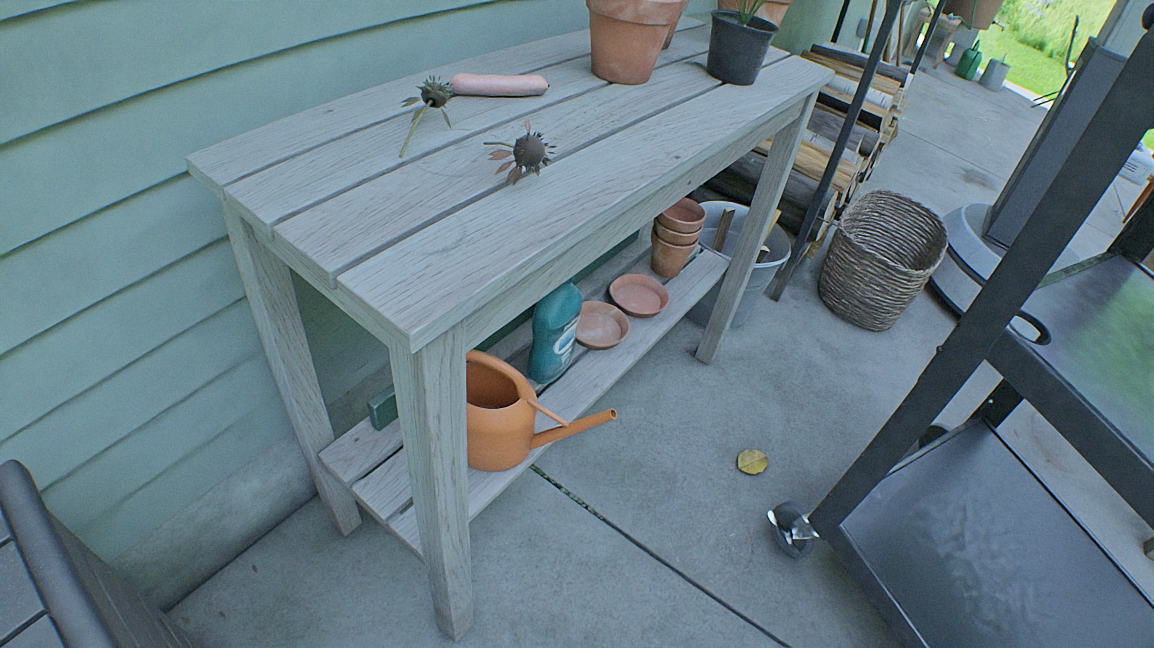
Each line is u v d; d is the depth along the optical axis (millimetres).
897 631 835
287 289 646
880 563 893
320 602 936
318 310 867
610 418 774
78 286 534
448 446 528
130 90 483
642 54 705
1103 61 1207
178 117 544
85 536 681
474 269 429
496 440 799
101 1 424
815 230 1553
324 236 439
